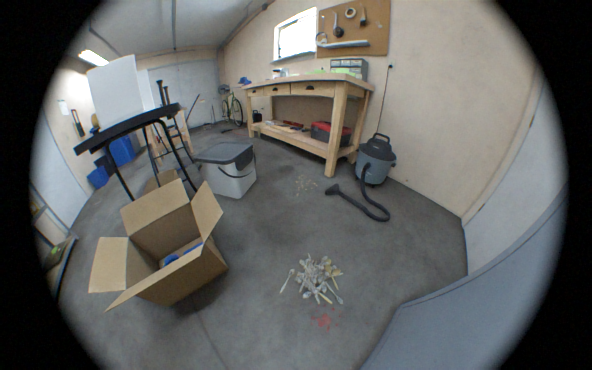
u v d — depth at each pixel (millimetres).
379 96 1049
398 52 702
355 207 963
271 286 533
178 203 543
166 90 615
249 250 675
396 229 789
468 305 112
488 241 362
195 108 3208
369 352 281
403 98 895
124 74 219
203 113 3469
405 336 220
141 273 318
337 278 568
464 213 770
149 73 1717
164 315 308
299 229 806
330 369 247
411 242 695
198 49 2247
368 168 1005
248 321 395
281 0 999
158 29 879
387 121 1109
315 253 681
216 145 1036
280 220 857
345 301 476
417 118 882
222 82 3379
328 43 1062
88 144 174
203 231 445
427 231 747
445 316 153
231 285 512
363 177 971
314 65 1356
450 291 198
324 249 700
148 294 260
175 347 217
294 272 593
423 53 562
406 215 887
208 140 2230
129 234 354
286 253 677
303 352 309
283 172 1320
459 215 816
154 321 264
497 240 291
